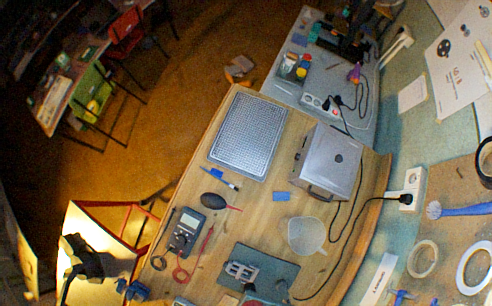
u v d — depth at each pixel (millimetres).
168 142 1565
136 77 1739
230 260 548
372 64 921
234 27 1907
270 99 715
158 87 1701
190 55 1796
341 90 848
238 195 628
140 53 1828
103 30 1031
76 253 553
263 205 620
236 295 539
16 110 1731
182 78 1722
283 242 588
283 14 1995
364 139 795
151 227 1388
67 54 969
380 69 932
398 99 672
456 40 235
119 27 990
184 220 571
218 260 573
